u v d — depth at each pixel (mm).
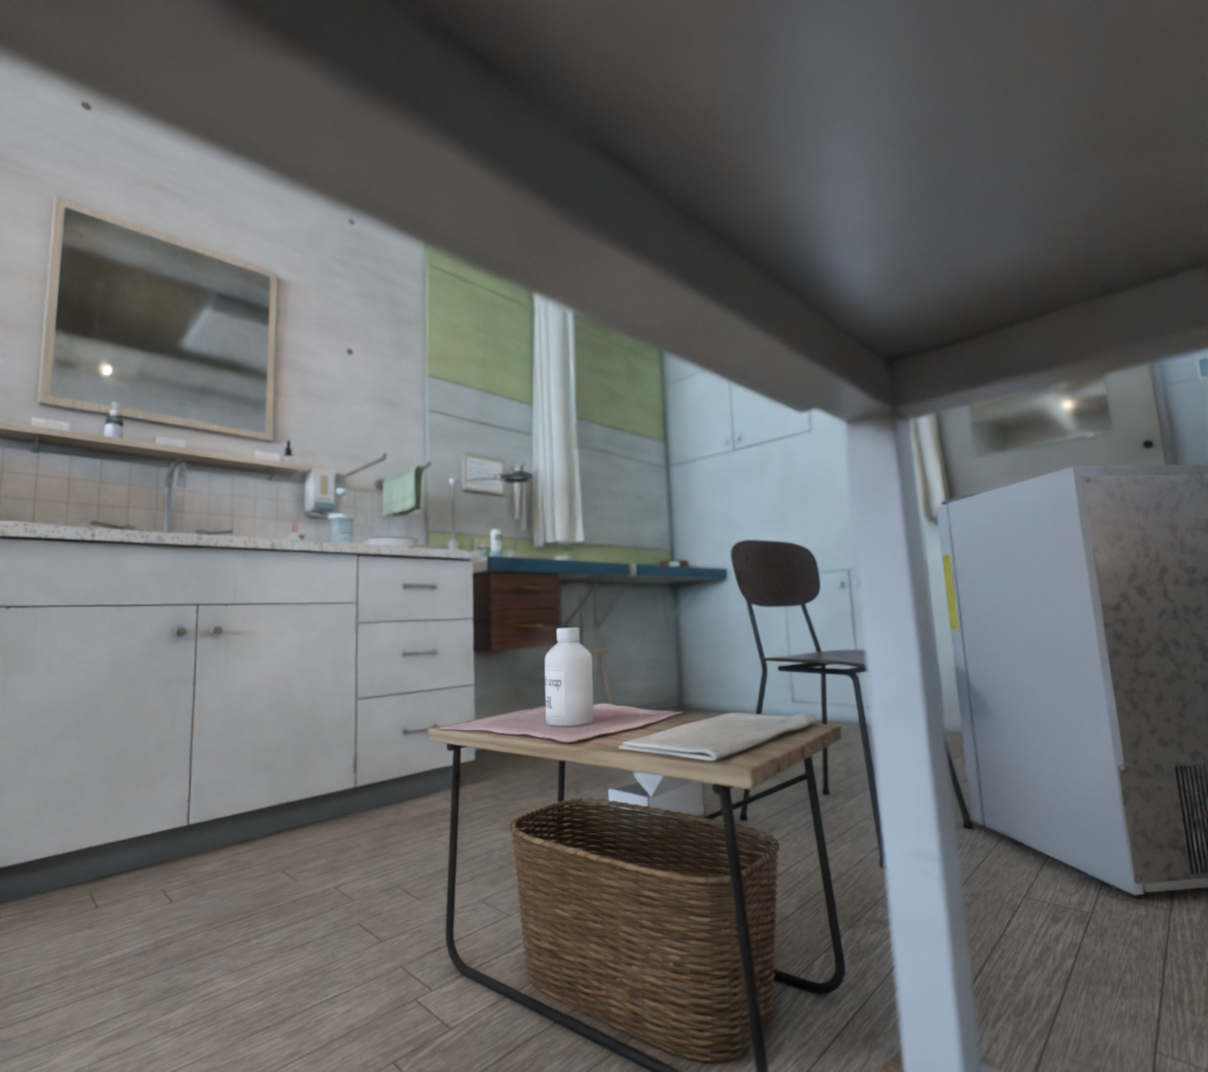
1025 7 216
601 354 3740
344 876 1446
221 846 1684
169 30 168
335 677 1888
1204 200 326
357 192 262
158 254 2127
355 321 2640
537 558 2711
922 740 485
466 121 220
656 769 789
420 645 2103
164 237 2146
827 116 261
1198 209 333
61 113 1996
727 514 3738
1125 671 1226
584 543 3444
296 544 1832
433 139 210
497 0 207
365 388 2636
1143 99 258
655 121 260
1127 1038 811
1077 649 1276
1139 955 998
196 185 2257
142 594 1570
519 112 240
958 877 494
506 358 3197
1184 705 1227
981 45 230
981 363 473
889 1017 871
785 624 3424
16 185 1895
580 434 3525
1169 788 1200
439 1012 923
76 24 166
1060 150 286
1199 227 350
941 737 505
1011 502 1445
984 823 1574
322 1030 893
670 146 274
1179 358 2666
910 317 445
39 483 1844
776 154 281
